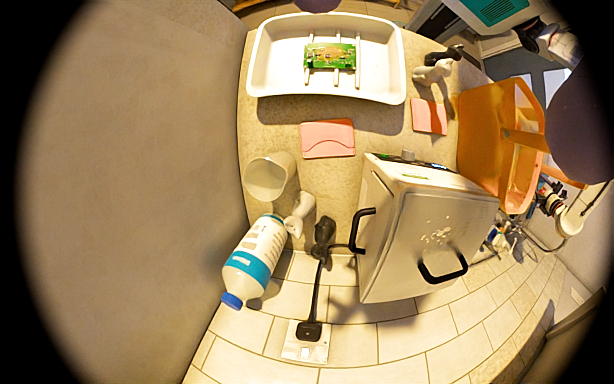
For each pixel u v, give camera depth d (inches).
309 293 11.00
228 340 5.48
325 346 6.01
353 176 11.85
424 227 4.29
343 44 7.00
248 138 11.50
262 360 4.71
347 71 8.35
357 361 4.89
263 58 7.70
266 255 9.87
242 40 6.82
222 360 3.63
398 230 4.45
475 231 4.05
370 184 8.29
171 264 4.83
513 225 8.45
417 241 4.56
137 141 2.54
